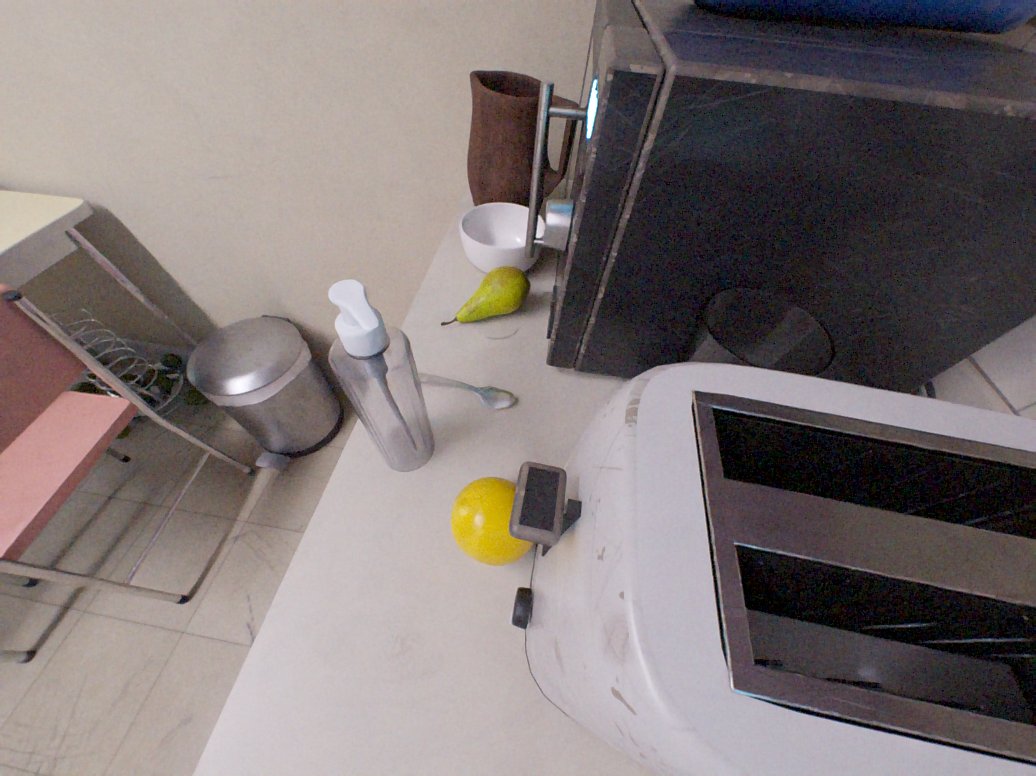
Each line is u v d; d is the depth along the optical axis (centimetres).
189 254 102.0
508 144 47.6
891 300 26.6
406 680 23.7
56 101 73.2
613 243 26.6
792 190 21.8
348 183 78.5
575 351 36.3
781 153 20.4
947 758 8.8
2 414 61.2
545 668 17.6
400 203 80.5
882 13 28.1
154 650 93.9
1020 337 32.6
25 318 62.0
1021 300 25.0
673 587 10.8
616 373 37.9
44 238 81.4
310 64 62.3
